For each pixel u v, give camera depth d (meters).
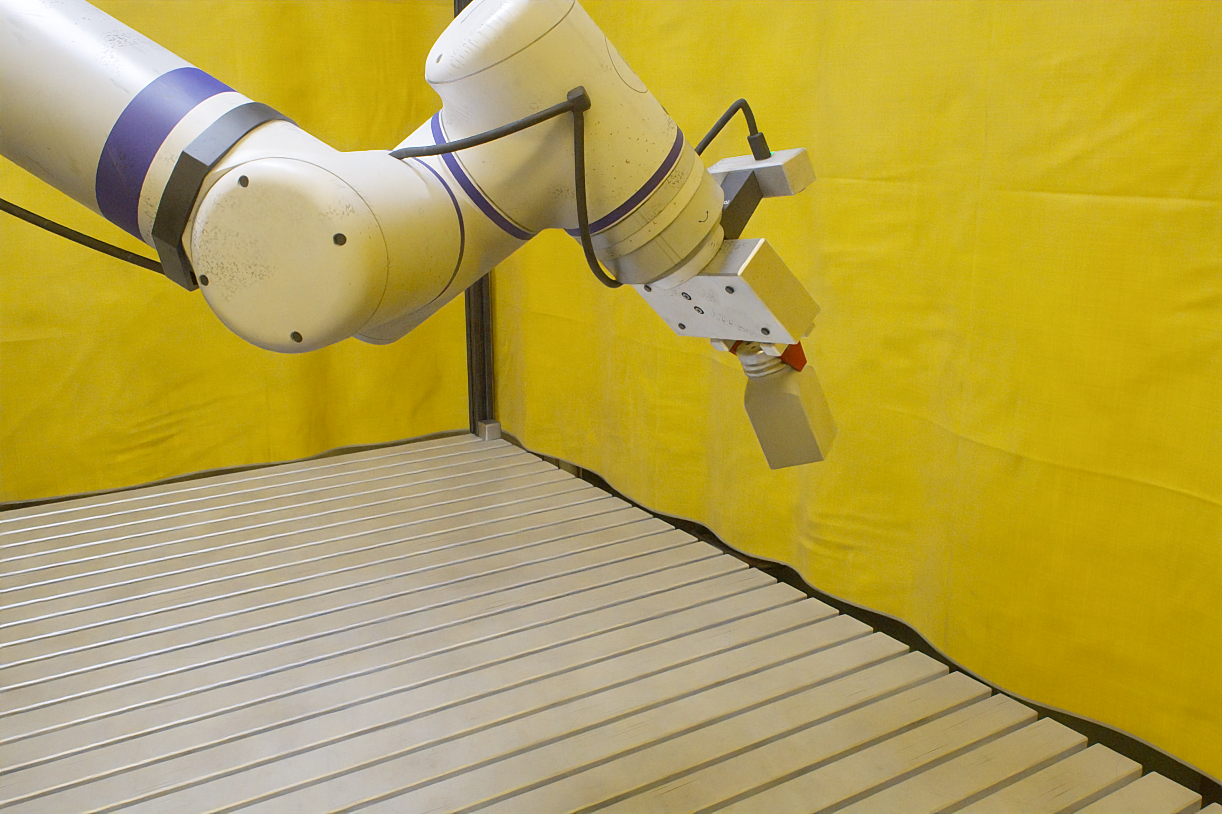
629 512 1.447
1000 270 0.938
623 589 1.211
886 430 1.102
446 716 0.956
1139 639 0.901
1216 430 0.821
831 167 1.099
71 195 0.603
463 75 0.641
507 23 0.626
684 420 1.387
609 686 1.010
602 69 0.660
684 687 1.003
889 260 1.064
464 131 0.674
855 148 1.071
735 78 1.202
